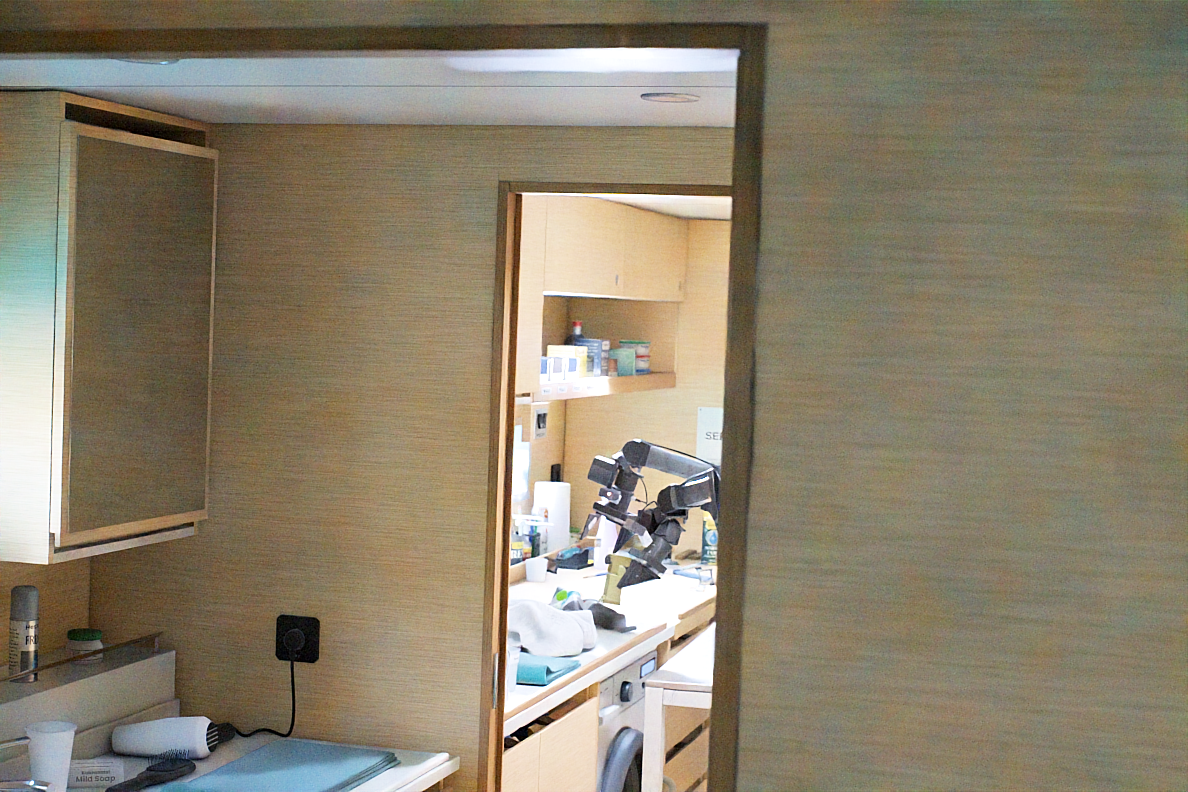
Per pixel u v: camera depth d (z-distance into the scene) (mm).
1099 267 1407
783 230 1472
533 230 4835
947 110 1434
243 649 3567
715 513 4489
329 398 3501
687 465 4920
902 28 1442
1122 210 1401
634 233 5733
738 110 1476
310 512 3519
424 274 3441
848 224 1458
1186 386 1392
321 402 3506
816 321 1467
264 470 3543
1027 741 1432
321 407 3506
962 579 1442
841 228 1460
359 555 3494
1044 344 1420
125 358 3240
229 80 2850
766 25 1484
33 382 3082
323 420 3506
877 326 1454
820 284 1466
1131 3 1394
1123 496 1407
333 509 3506
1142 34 1393
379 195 3461
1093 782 1419
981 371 1433
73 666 3386
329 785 3091
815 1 1460
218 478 3570
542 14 1522
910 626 1454
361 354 3481
